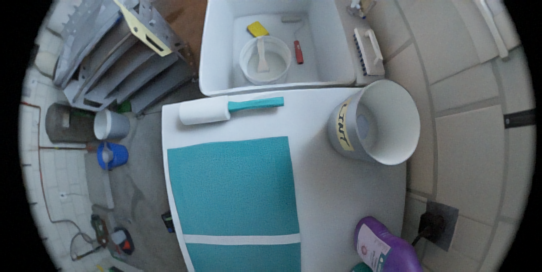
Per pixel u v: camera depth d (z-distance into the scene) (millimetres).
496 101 109
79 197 1008
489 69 111
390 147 292
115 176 1288
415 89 350
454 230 190
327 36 618
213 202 360
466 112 191
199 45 1376
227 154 367
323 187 366
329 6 534
